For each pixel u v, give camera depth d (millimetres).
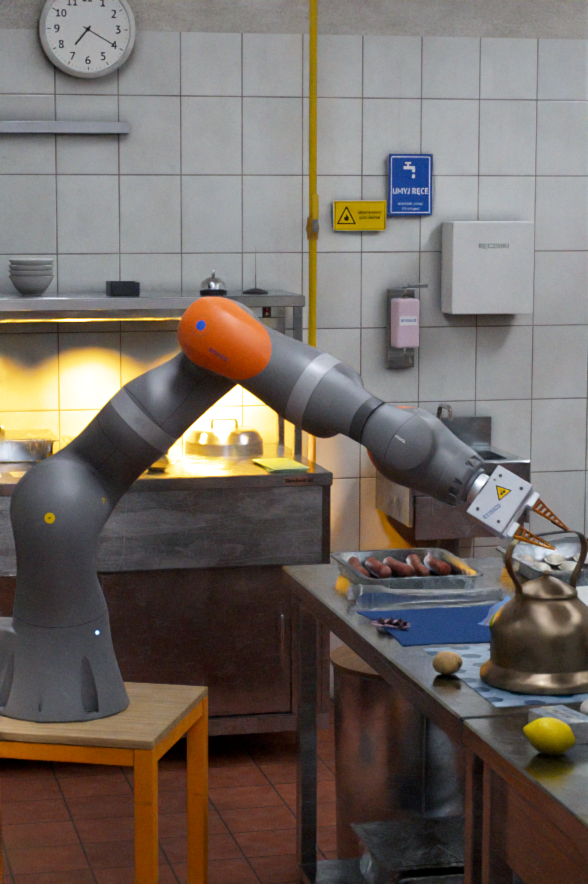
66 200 6320
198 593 5850
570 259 6725
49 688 3473
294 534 5889
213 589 5858
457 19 6533
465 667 3521
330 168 6500
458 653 3625
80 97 6290
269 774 5868
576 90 6655
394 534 6707
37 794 5672
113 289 6127
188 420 3488
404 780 4704
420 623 3872
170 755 6059
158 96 6345
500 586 4231
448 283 6538
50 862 5107
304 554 5903
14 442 6045
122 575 5791
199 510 5815
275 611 5910
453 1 6522
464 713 3222
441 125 6566
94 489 3486
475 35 6553
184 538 5815
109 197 6350
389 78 6506
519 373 6735
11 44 6221
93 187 6334
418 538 6285
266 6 6386
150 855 3384
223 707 5911
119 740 3369
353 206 6516
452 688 3380
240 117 6412
